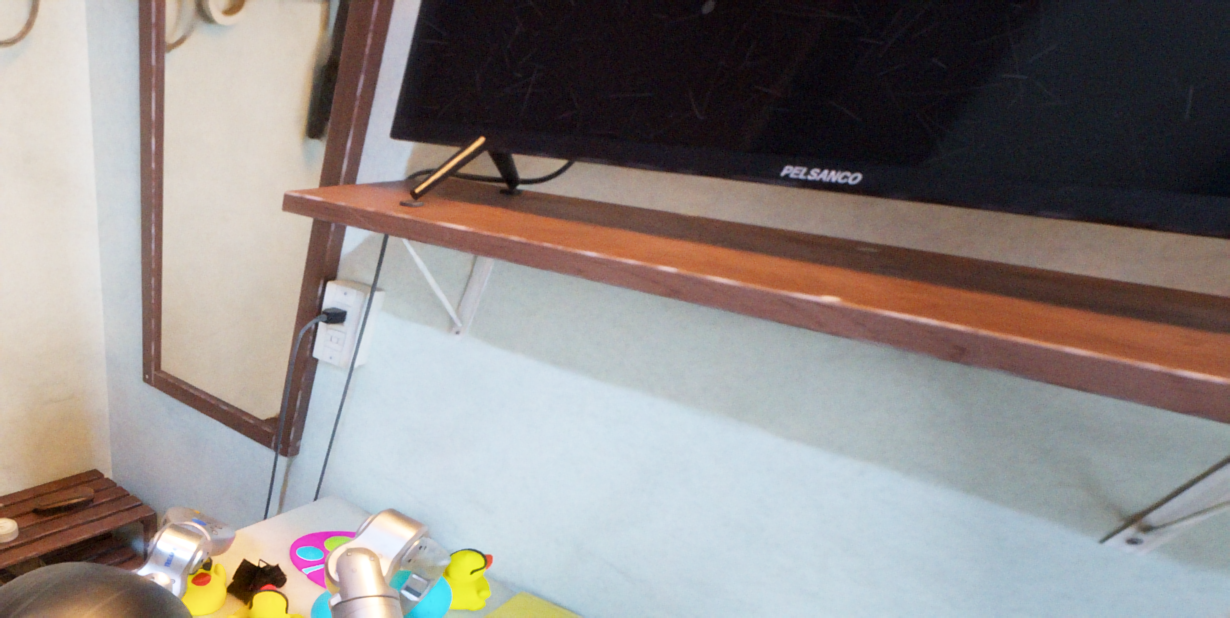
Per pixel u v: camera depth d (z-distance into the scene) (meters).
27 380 1.437
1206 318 0.370
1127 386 0.318
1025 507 0.515
